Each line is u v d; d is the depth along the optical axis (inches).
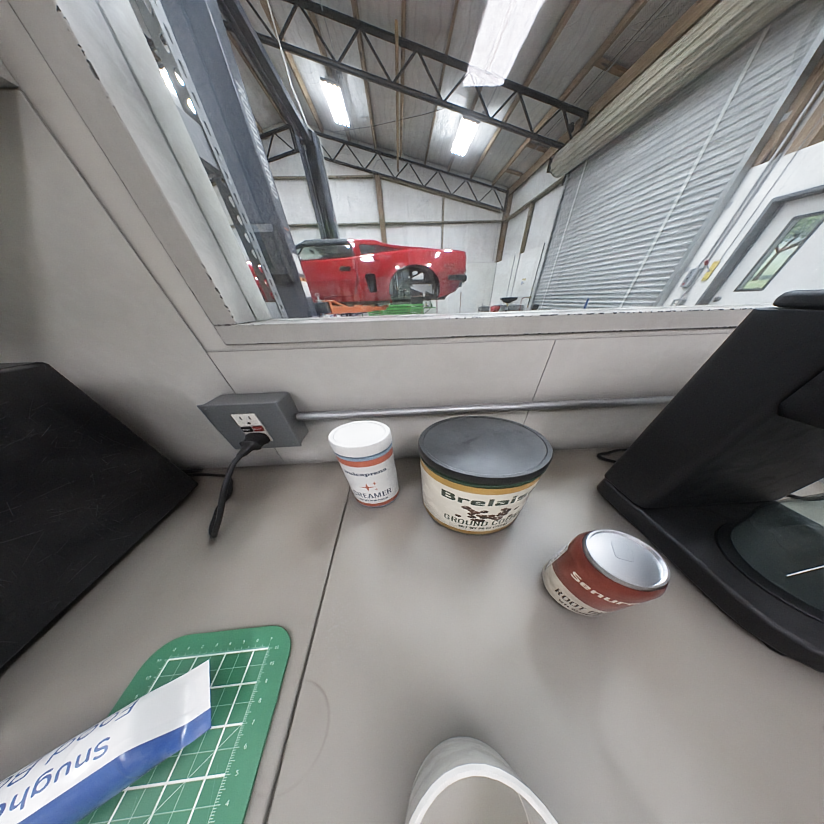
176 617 9.93
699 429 9.62
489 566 11.46
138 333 11.75
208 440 17.15
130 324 11.44
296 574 11.37
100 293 10.49
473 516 11.32
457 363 13.92
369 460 11.54
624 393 16.26
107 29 7.17
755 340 7.89
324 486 16.72
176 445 17.32
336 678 8.20
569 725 7.18
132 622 9.82
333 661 8.59
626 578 7.13
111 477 11.79
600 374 15.04
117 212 8.85
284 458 19.02
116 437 12.13
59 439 10.16
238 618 9.84
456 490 10.16
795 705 7.40
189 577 11.38
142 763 5.96
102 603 10.48
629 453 12.81
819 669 7.78
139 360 12.71
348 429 12.29
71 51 6.52
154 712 6.66
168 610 10.17
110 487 11.72
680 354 14.35
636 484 12.56
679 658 8.42
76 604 10.47
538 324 12.57
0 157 7.72
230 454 18.33
